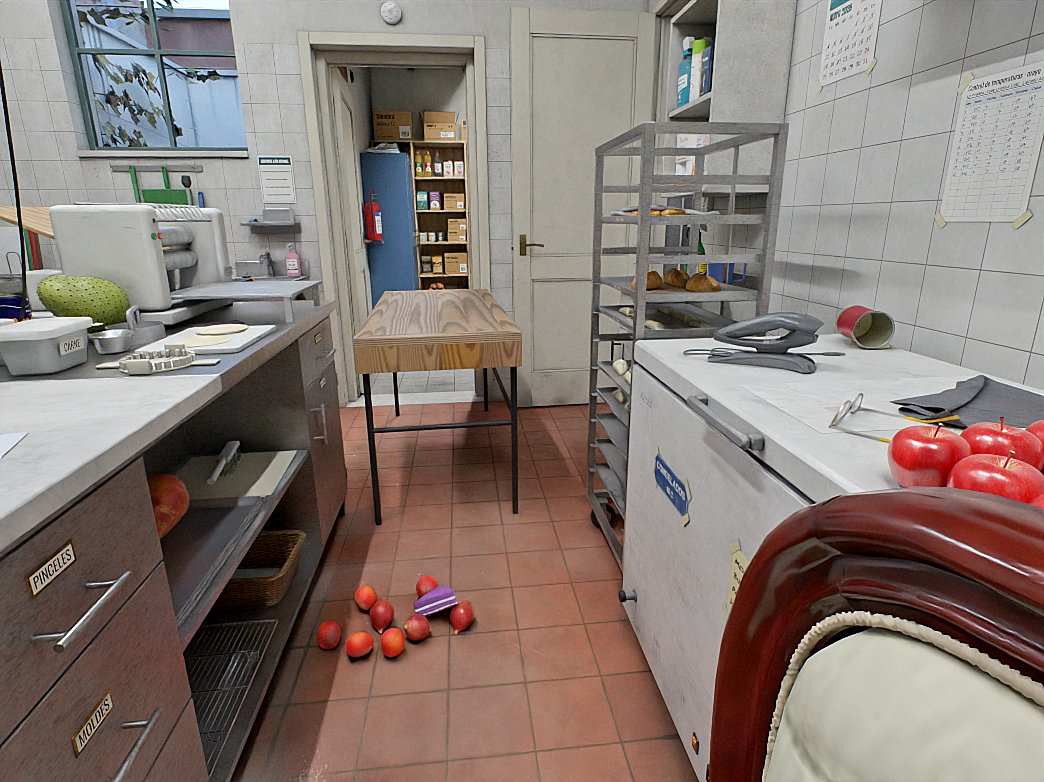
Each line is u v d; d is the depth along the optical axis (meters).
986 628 0.212
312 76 3.134
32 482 0.644
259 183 3.262
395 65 3.342
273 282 1.929
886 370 1.158
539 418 3.435
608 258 3.432
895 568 0.256
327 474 1.988
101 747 0.739
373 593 1.745
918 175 1.387
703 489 1.073
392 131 6.106
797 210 1.886
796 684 0.278
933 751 0.200
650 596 1.416
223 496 1.460
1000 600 0.212
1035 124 1.102
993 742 0.190
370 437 2.137
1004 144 1.165
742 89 1.897
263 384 1.718
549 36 3.060
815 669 0.267
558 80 3.133
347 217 3.604
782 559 0.311
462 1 3.125
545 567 1.962
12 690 0.601
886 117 1.483
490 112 3.293
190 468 1.628
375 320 2.358
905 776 0.202
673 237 3.539
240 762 1.262
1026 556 0.199
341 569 1.961
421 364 2.048
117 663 0.779
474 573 1.932
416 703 1.414
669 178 1.432
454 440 3.102
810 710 0.255
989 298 1.213
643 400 1.412
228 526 1.300
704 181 1.444
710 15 2.137
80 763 0.699
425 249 6.869
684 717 1.216
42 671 0.643
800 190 1.866
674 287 1.785
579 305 3.497
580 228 3.370
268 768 1.249
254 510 1.351
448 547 2.087
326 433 1.824
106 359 1.224
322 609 1.758
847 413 0.904
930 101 1.344
